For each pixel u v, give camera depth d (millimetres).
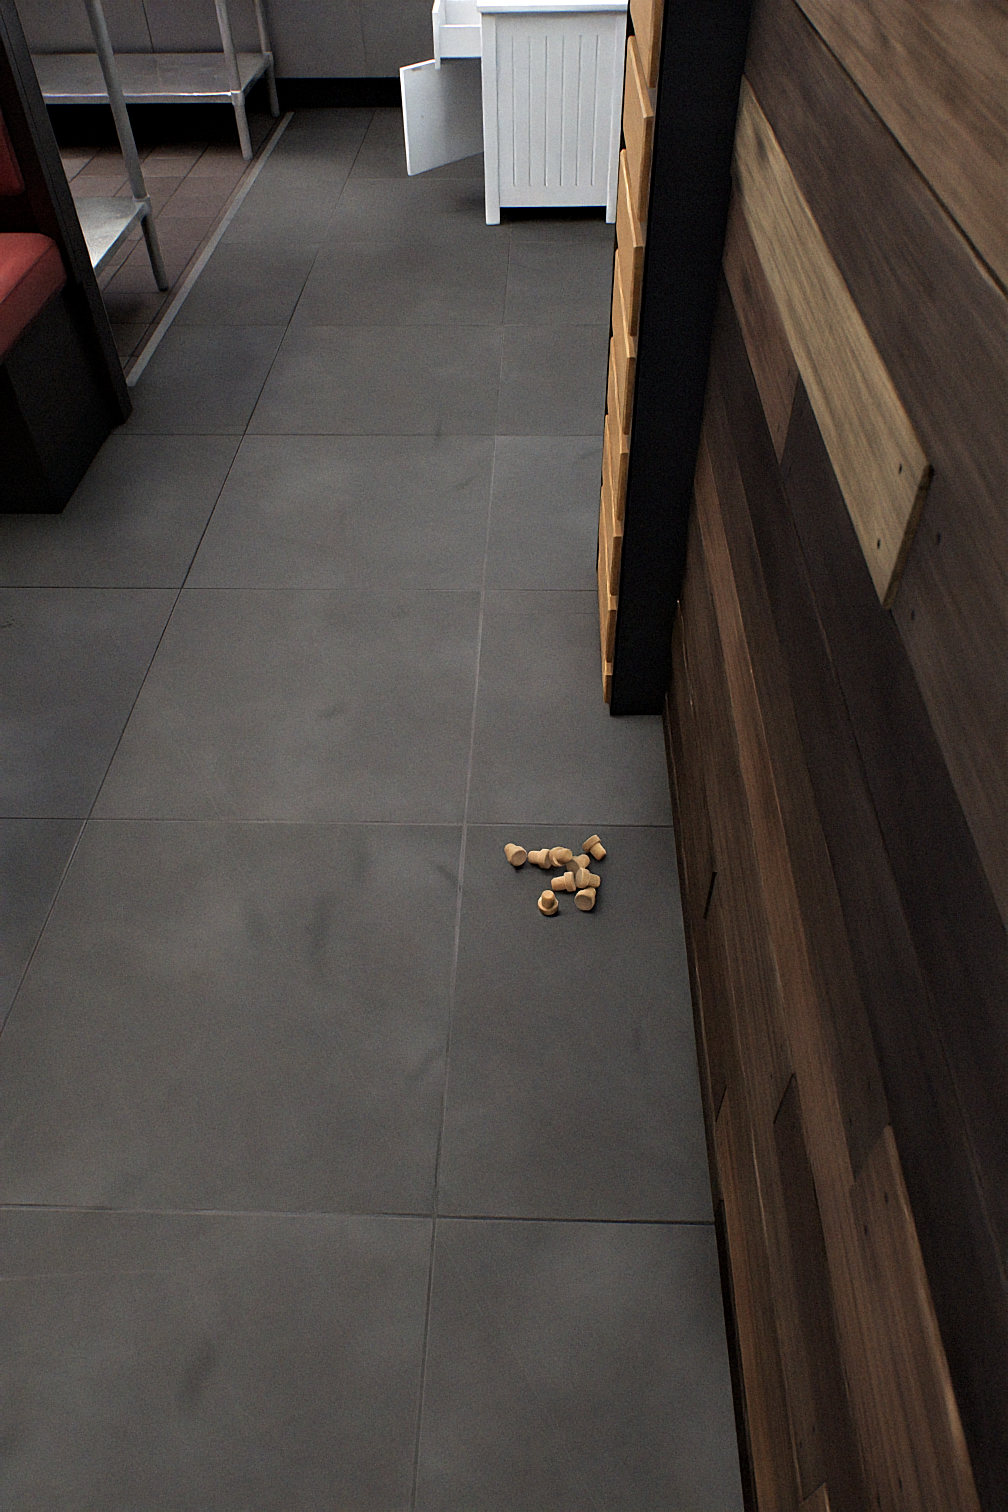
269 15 4118
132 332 2905
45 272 2161
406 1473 1054
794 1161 849
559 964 1466
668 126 1161
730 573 1180
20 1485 1051
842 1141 722
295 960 1477
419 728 1799
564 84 3148
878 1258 627
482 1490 1044
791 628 879
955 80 538
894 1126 611
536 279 3121
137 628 1999
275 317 2959
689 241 1248
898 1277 592
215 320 2951
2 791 1710
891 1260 604
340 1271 1188
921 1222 567
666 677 1749
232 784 1713
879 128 657
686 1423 1081
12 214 2203
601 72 3124
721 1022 1201
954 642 536
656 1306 1159
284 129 4185
